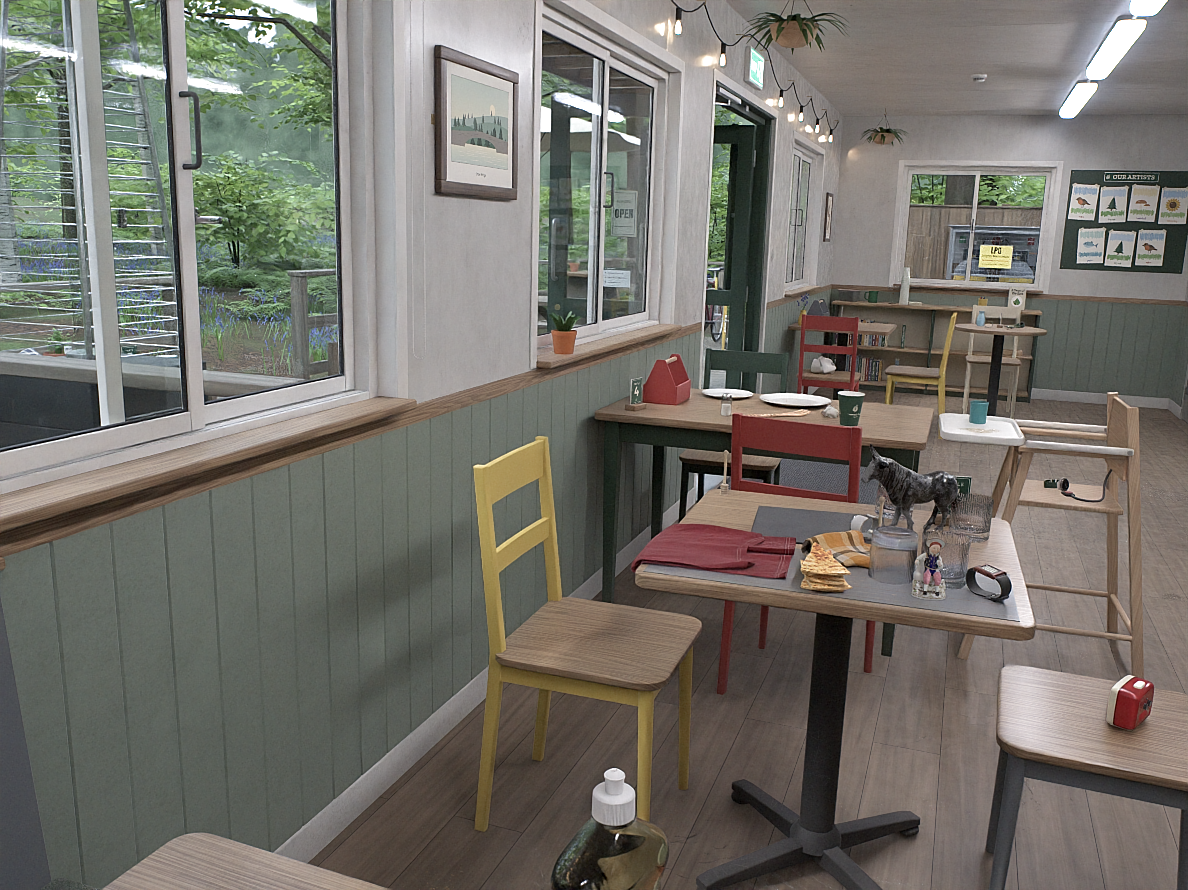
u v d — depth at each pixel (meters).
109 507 1.569
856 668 3.264
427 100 2.352
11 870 1.371
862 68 6.612
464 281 2.615
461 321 2.622
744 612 3.724
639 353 4.078
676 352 4.604
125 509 1.600
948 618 1.692
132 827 1.683
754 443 2.863
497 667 2.218
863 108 8.633
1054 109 8.282
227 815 1.921
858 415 3.370
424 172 2.262
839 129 9.037
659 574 1.857
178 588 1.733
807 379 6.782
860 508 2.356
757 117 6.023
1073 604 3.899
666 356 4.452
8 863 1.366
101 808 1.614
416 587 2.527
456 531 2.704
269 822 2.044
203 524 1.776
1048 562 4.408
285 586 2.019
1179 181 8.378
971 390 9.002
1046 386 9.042
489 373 2.808
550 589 2.526
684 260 4.592
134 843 1.691
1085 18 4.932
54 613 1.491
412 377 2.416
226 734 1.891
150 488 1.646
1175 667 3.335
